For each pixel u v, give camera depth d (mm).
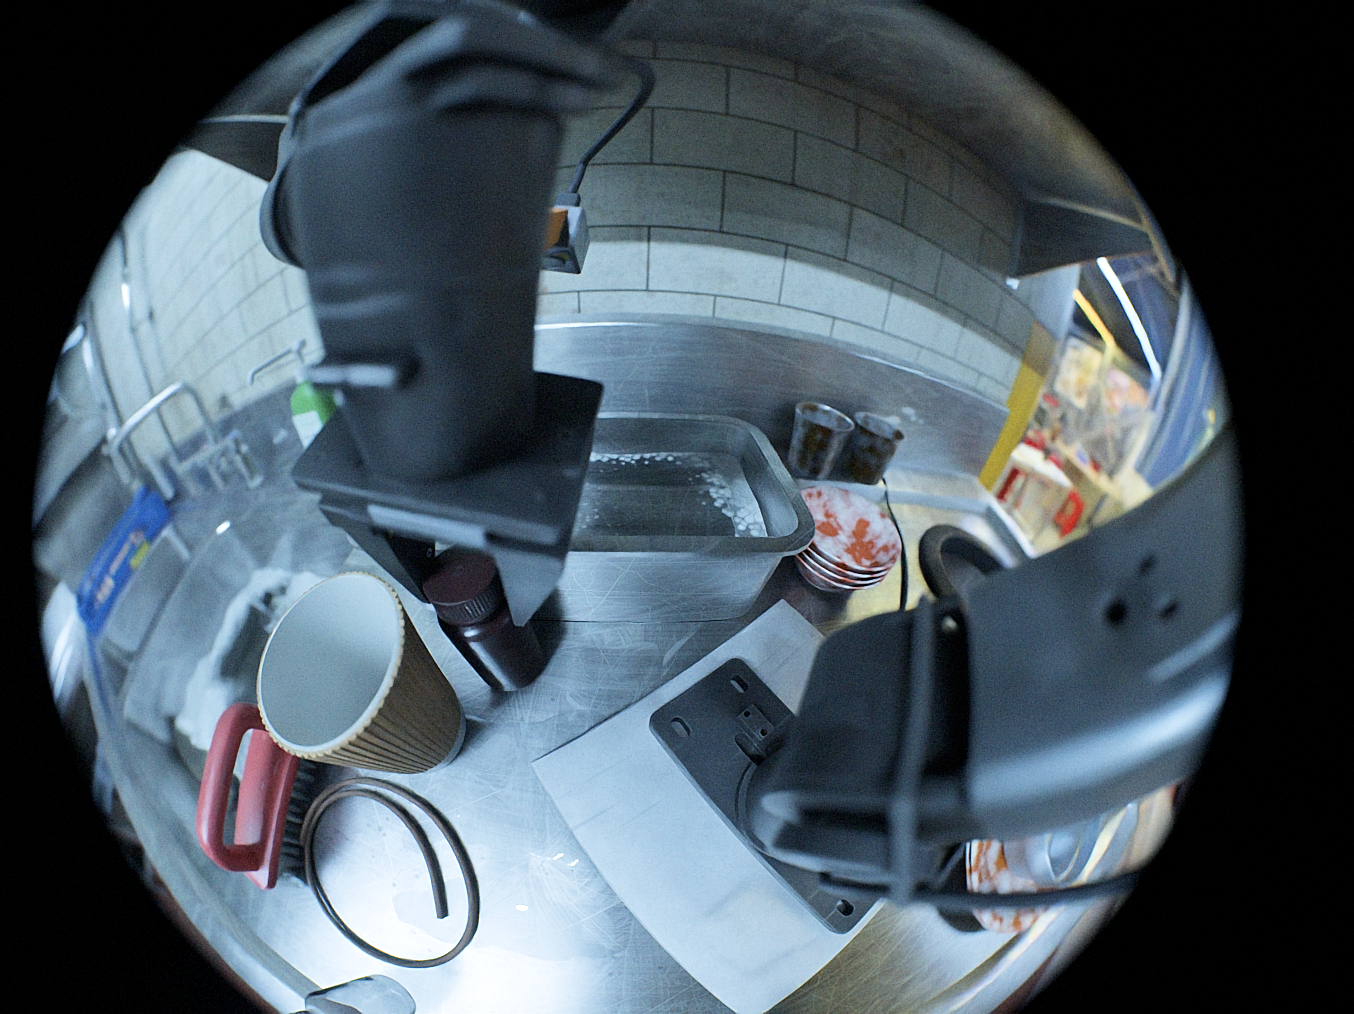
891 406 364
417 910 92
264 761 106
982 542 321
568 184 224
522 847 140
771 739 170
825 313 317
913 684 57
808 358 335
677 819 146
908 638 72
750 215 246
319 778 137
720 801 146
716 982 69
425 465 78
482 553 166
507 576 127
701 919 101
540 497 91
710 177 218
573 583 219
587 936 101
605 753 174
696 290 314
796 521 203
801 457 368
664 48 90
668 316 328
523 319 67
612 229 265
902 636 74
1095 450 2153
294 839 91
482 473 91
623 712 193
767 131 166
